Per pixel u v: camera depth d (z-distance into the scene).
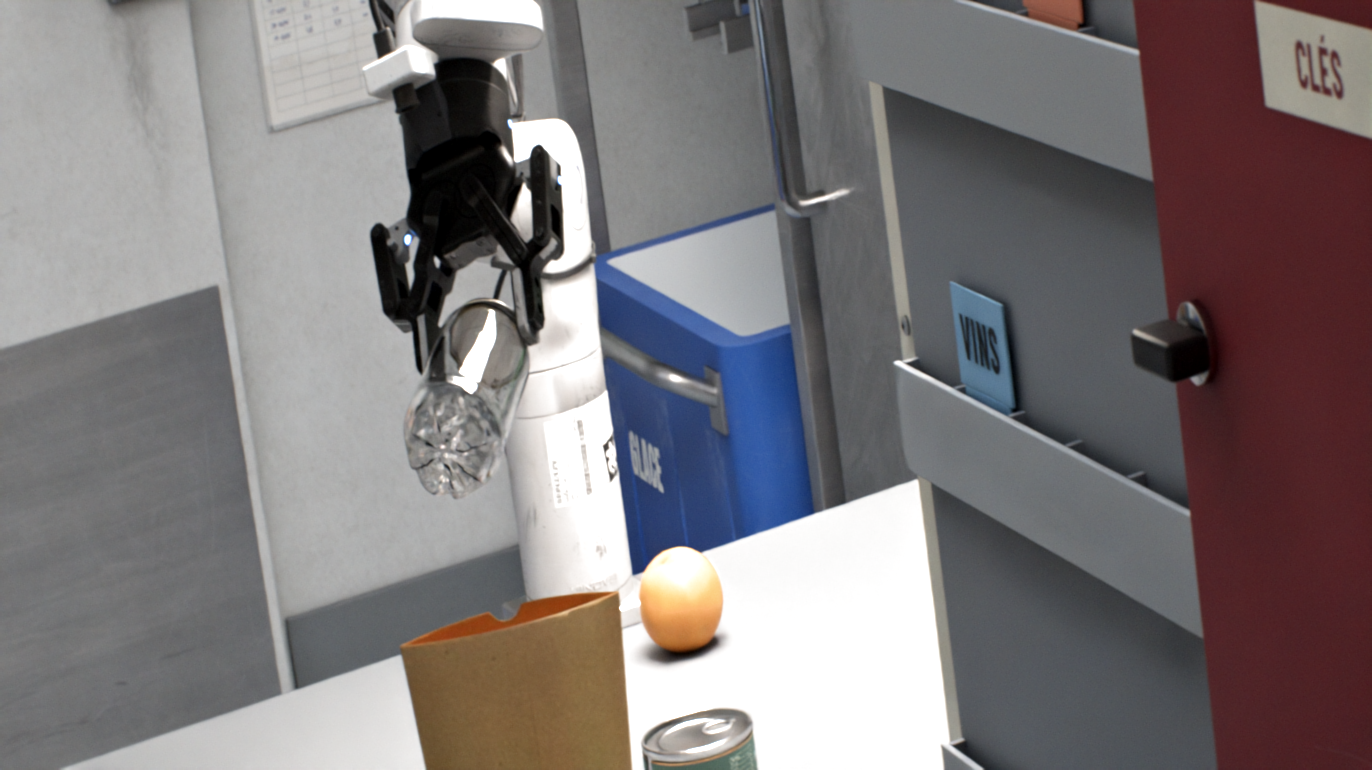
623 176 6.626
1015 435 2.140
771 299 5.727
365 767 3.267
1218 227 1.716
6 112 6.183
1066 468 2.083
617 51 6.595
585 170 5.753
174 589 6.372
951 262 2.217
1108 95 1.949
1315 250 1.635
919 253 2.259
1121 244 1.999
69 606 6.317
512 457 3.448
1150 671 2.062
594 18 6.574
